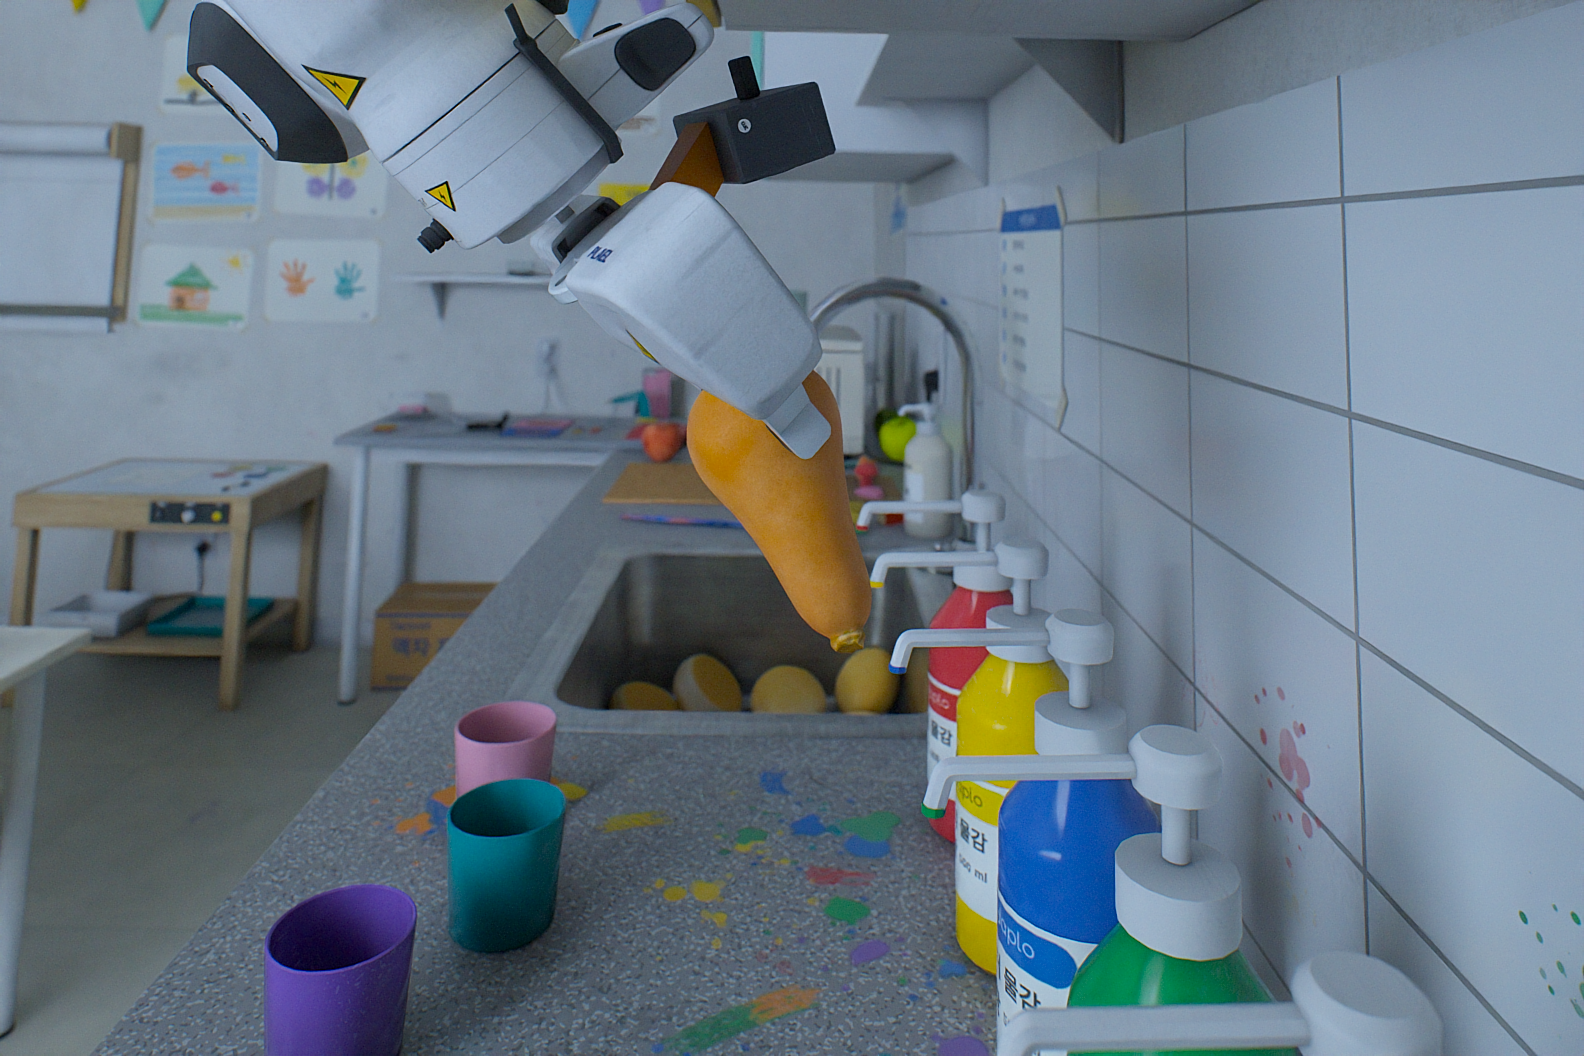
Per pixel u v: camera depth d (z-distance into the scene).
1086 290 0.933
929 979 0.570
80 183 3.408
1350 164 0.496
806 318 0.366
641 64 0.412
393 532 3.258
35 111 3.461
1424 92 0.439
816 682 1.254
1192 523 0.678
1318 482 0.519
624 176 3.466
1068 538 0.974
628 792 0.757
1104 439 0.871
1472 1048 0.395
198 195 3.438
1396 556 0.451
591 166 0.406
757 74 1.639
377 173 3.454
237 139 3.461
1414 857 0.434
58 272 3.376
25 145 3.341
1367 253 0.480
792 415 0.415
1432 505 0.427
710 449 0.439
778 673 1.260
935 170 2.013
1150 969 0.354
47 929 1.928
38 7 3.498
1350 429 0.491
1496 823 0.385
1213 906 0.351
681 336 0.349
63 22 3.494
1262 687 0.574
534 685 0.931
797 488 0.430
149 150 3.453
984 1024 0.537
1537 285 0.370
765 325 0.359
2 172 3.411
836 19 0.686
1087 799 0.469
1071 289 0.983
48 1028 1.688
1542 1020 0.359
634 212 0.402
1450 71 0.422
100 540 3.319
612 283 0.354
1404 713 0.443
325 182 3.448
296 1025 0.474
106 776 2.474
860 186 3.473
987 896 0.576
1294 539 0.542
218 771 2.508
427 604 3.048
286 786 2.447
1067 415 0.987
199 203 3.435
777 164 0.435
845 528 0.433
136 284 3.406
